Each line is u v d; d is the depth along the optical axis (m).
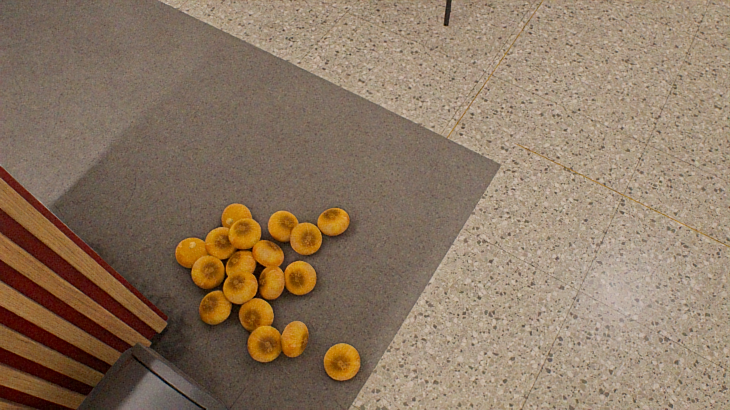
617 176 1.705
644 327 1.463
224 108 1.880
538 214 1.645
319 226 1.586
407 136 1.801
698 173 1.704
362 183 1.714
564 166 1.728
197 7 2.143
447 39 2.019
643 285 1.523
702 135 1.778
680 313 1.480
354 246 1.607
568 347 1.443
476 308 1.504
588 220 1.631
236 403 1.392
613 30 2.027
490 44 2.002
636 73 1.918
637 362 1.417
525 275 1.548
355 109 1.863
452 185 1.703
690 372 1.399
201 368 1.438
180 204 1.692
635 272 1.544
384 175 1.727
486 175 1.718
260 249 1.516
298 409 1.381
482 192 1.688
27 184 1.744
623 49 1.978
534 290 1.525
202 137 1.820
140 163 1.773
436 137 1.796
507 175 1.716
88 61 2.013
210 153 1.786
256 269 1.577
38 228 0.868
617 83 1.896
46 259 0.941
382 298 1.525
